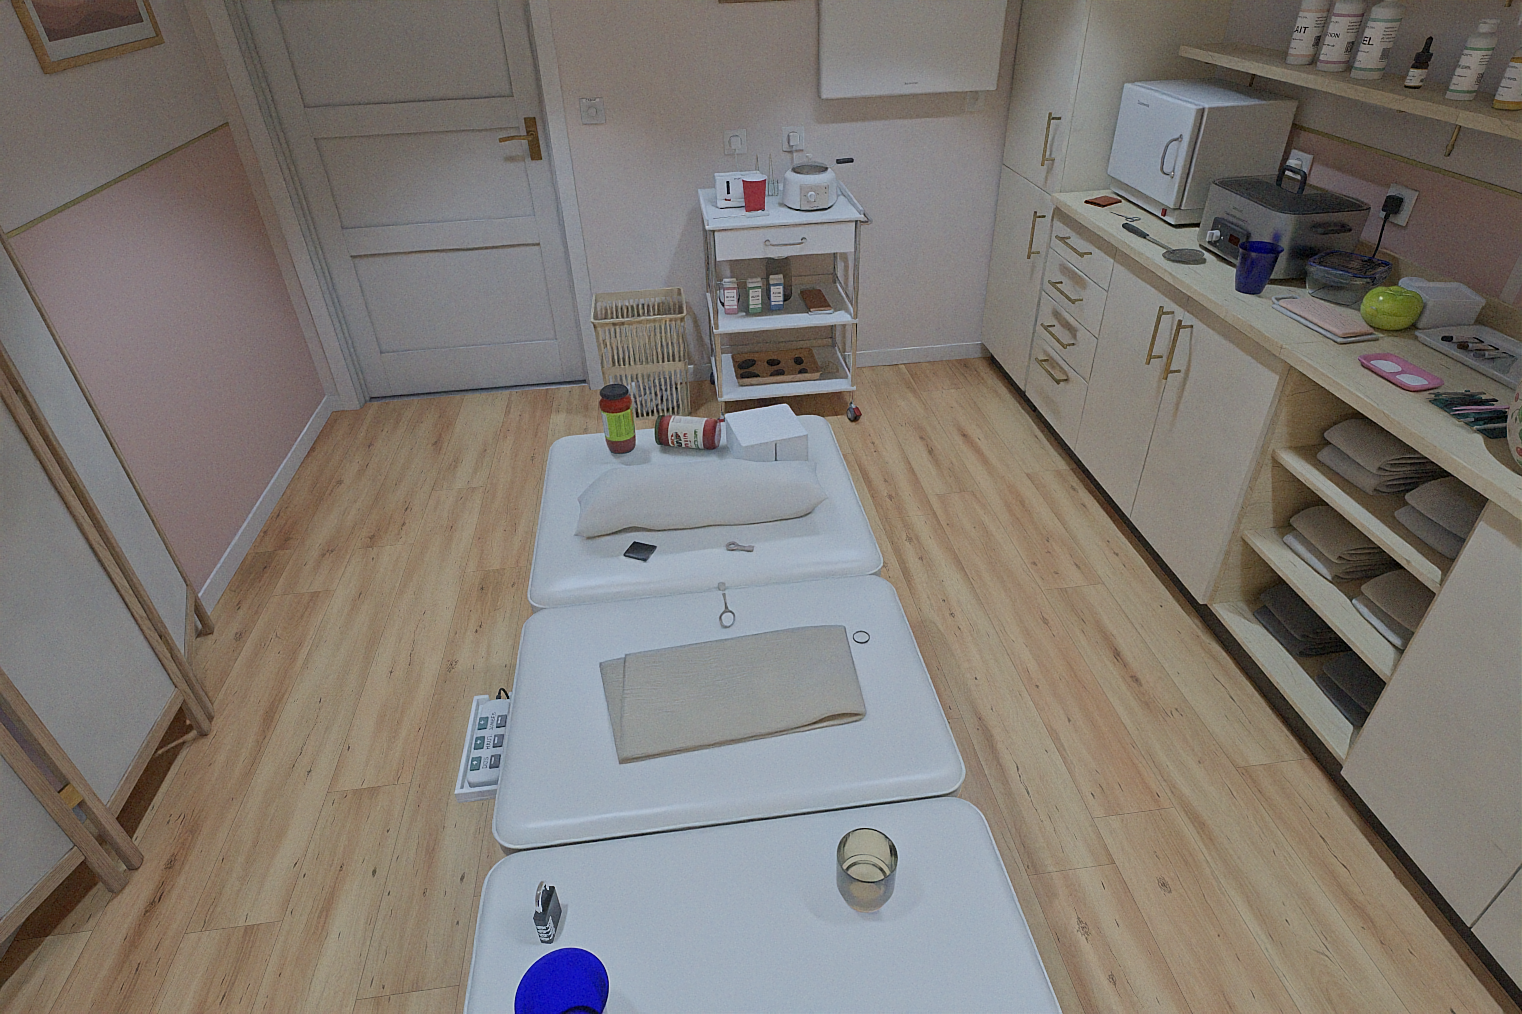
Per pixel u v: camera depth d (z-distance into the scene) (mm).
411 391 3673
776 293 3214
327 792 2003
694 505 1714
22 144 1980
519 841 1205
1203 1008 1557
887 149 3279
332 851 1875
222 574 2624
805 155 3253
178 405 2497
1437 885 1621
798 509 1750
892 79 3062
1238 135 2400
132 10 2443
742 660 1428
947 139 3286
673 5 2921
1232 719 2102
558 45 2945
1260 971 1607
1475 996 1560
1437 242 2022
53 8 2114
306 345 3412
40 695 1633
